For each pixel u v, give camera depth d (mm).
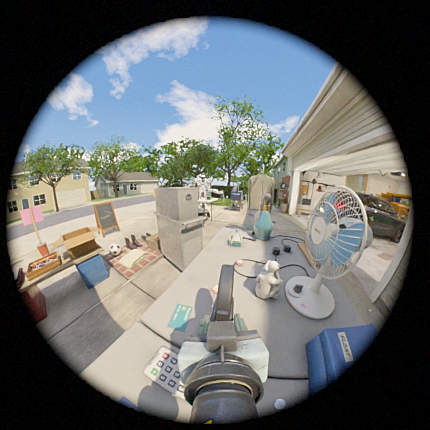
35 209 805
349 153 1192
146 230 2771
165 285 1182
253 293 357
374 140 514
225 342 79
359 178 3104
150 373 106
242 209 5616
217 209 5470
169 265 1544
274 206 7021
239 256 592
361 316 409
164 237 1487
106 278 1095
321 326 180
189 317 273
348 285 835
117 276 1181
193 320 265
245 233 894
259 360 62
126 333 189
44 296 442
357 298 611
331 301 231
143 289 1076
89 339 393
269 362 138
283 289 355
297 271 438
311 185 4431
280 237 810
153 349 169
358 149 932
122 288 1023
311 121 1683
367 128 544
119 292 960
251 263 530
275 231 2832
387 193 2192
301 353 134
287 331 204
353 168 1996
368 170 1596
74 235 921
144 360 137
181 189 1064
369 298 507
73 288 772
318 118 1490
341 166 2266
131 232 2596
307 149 2859
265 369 56
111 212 2413
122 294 946
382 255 1036
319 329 174
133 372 103
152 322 241
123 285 1069
